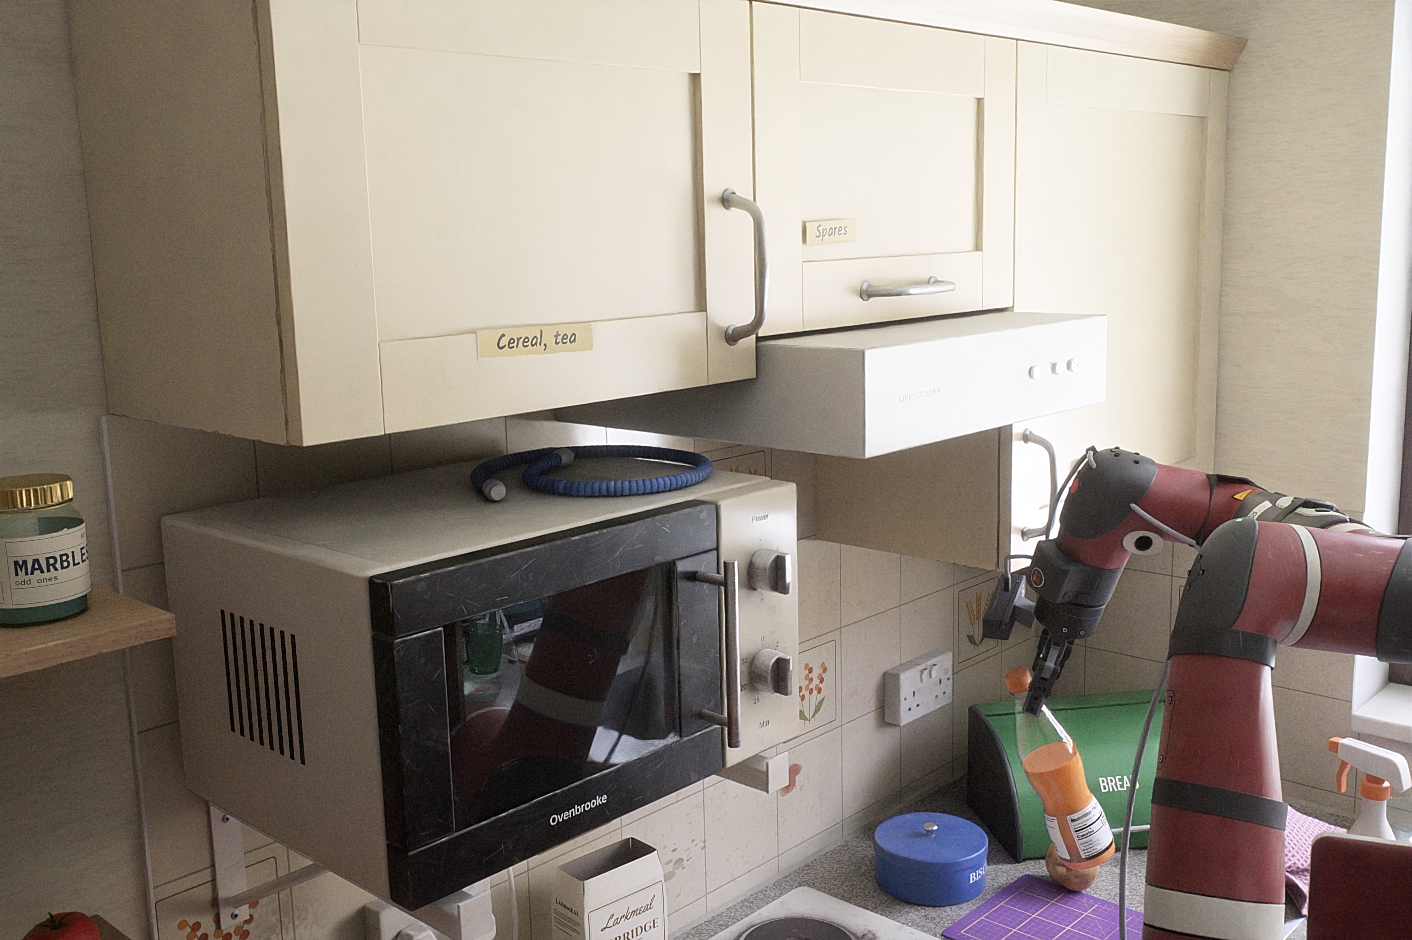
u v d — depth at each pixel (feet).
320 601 3.416
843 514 6.307
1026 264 5.590
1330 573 3.670
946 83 5.047
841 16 4.562
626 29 3.867
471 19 3.479
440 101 3.465
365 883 3.462
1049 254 5.770
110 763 4.070
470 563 3.361
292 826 3.684
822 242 4.603
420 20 3.369
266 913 4.478
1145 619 7.580
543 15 3.646
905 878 6.182
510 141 3.639
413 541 3.567
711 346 4.255
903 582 7.006
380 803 3.364
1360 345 6.632
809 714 6.530
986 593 7.620
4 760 3.845
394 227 3.403
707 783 6.035
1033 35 5.432
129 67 3.562
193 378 3.564
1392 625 3.672
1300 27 6.613
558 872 5.185
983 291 5.372
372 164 3.339
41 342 3.806
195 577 3.868
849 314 4.755
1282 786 7.182
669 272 4.125
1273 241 6.843
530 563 3.499
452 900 3.488
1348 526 4.201
